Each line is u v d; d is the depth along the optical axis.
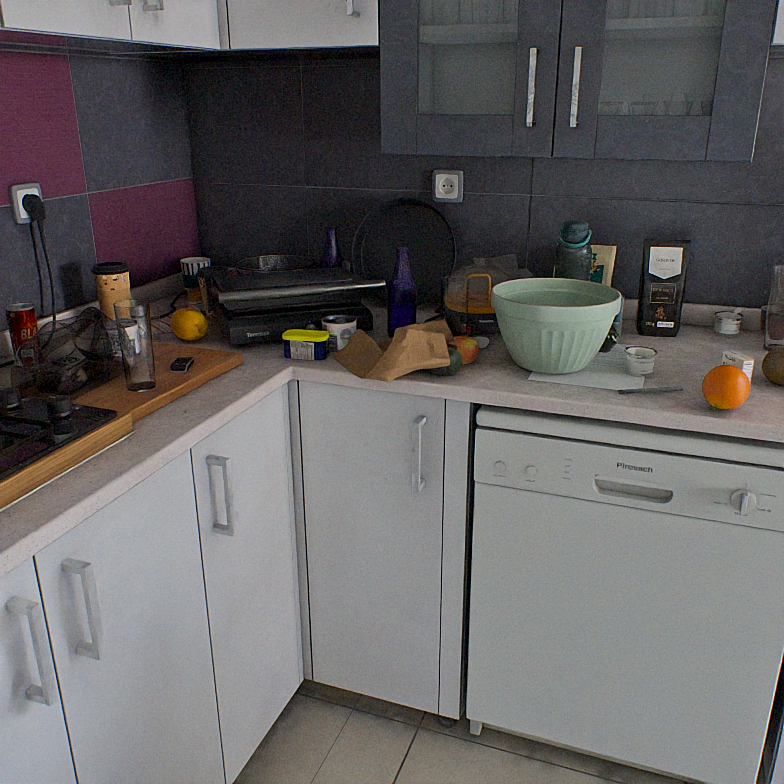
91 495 1.054
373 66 1.914
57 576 1.036
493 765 1.738
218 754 1.513
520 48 1.485
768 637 1.415
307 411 1.609
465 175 1.924
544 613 1.566
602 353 1.632
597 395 1.403
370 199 2.032
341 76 1.950
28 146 1.637
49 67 1.664
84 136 1.783
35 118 1.645
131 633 1.204
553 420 1.425
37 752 1.040
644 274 1.718
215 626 1.443
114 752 1.199
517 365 1.562
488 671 1.664
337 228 2.092
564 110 1.494
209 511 1.375
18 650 0.986
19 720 1.002
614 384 1.454
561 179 1.848
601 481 1.447
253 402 1.436
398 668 1.755
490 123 1.551
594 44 1.438
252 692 1.619
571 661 1.581
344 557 1.703
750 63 1.362
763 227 1.730
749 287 1.782
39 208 1.635
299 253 2.157
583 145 1.503
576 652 1.570
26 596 0.987
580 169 1.825
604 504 1.441
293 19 1.620
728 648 1.450
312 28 1.612
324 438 1.617
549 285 1.631
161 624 1.277
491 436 1.471
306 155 2.054
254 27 1.655
